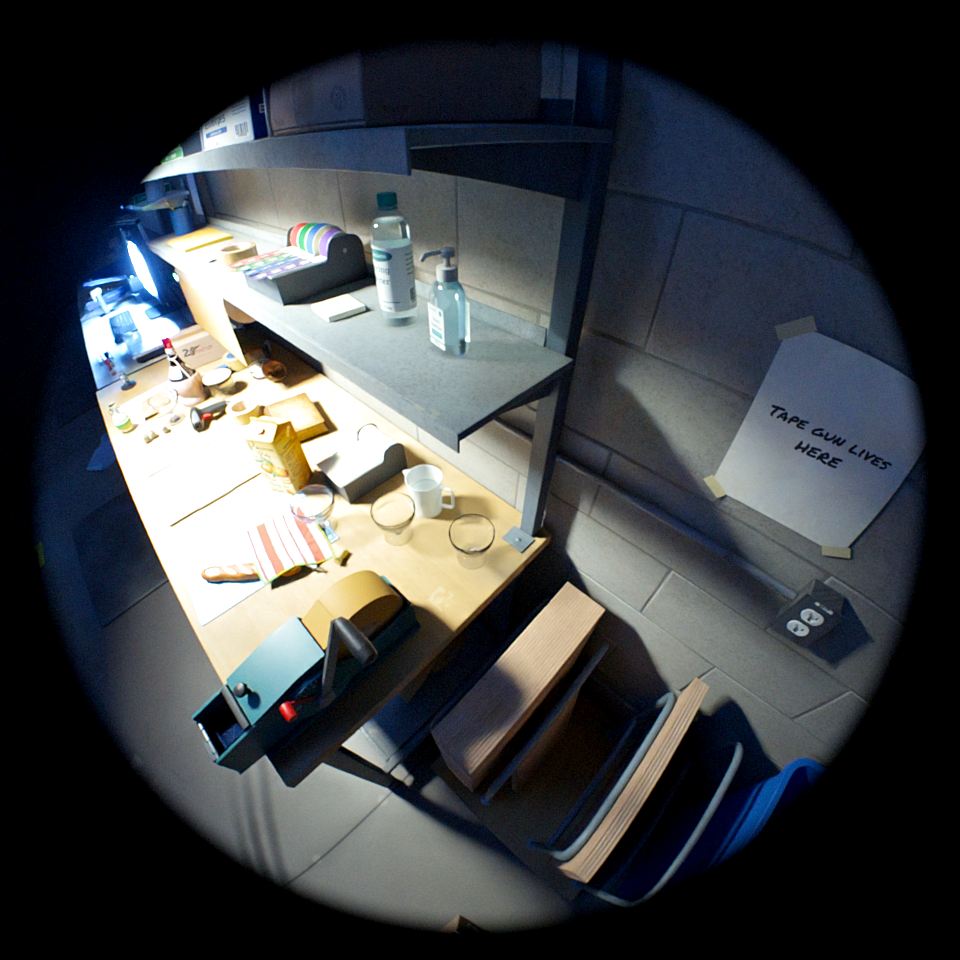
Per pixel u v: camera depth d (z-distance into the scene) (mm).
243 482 1094
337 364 613
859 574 504
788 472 515
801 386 448
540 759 1183
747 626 713
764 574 615
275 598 856
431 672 1438
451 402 524
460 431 482
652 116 395
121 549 1953
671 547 754
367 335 657
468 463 1120
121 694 1440
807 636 569
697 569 735
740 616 714
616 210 495
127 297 2262
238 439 1232
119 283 2489
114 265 2902
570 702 1031
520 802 1187
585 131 359
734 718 881
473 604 855
